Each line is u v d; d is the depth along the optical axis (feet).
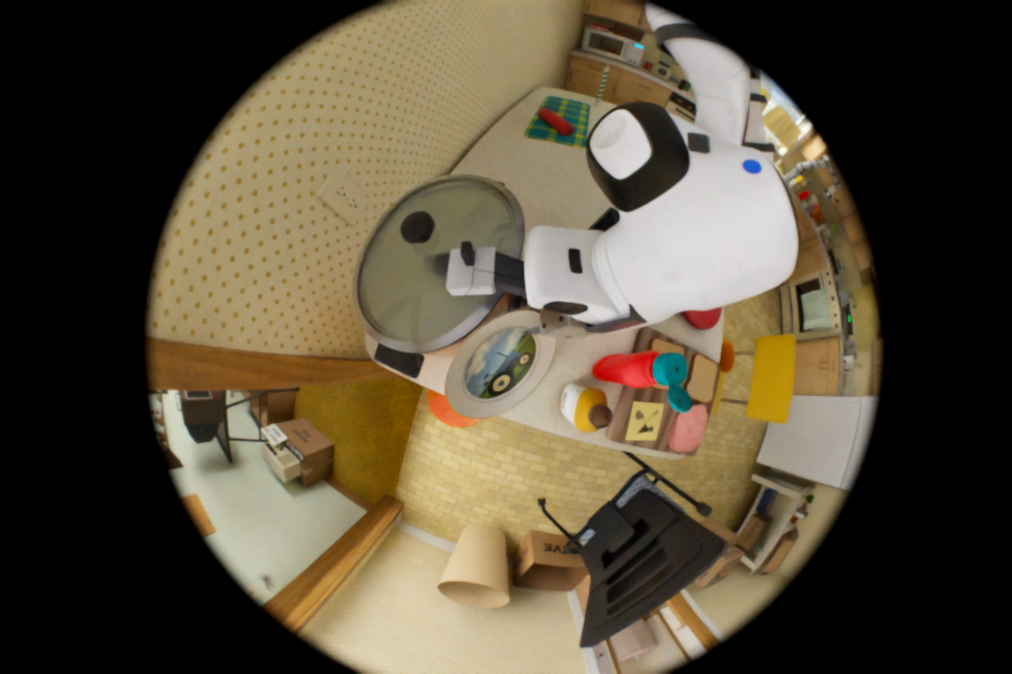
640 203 0.325
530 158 1.579
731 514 3.188
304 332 0.900
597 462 3.604
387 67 0.341
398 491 3.505
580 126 1.670
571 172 1.558
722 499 3.321
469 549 2.567
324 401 3.704
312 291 0.881
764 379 1.552
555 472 3.589
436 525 3.416
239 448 1.726
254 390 2.825
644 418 1.259
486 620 1.428
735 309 3.962
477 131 1.621
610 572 1.217
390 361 0.882
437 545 3.090
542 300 0.458
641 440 1.252
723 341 1.950
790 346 1.192
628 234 0.387
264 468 2.019
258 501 1.217
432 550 2.914
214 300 0.260
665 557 0.936
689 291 0.311
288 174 0.392
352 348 1.416
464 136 1.497
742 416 3.627
